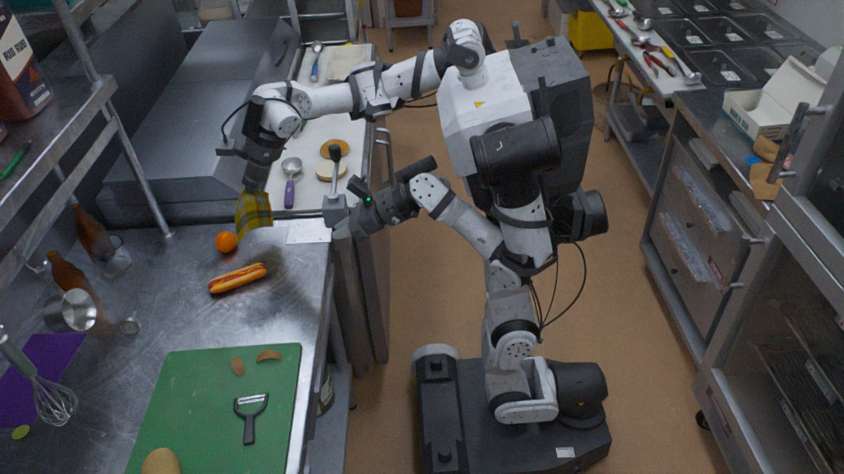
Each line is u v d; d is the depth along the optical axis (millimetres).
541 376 1861
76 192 1689
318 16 2545
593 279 2659
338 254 1785
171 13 2428
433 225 3012
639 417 2117
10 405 1220
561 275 2688
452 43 1045
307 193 1733
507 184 1015
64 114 1202
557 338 2410
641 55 2416
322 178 1768
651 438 2052
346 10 2518
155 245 1597
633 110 3241
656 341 2374
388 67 1408
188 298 1435
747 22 2620
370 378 2303
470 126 1088
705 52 2406
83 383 1255
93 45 1816
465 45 1060
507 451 1859
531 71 1135
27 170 1044
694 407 2137
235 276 1443
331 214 1527
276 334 1332
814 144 1306
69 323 1145
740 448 1715
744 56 2358
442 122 1161
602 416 1916
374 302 1940
